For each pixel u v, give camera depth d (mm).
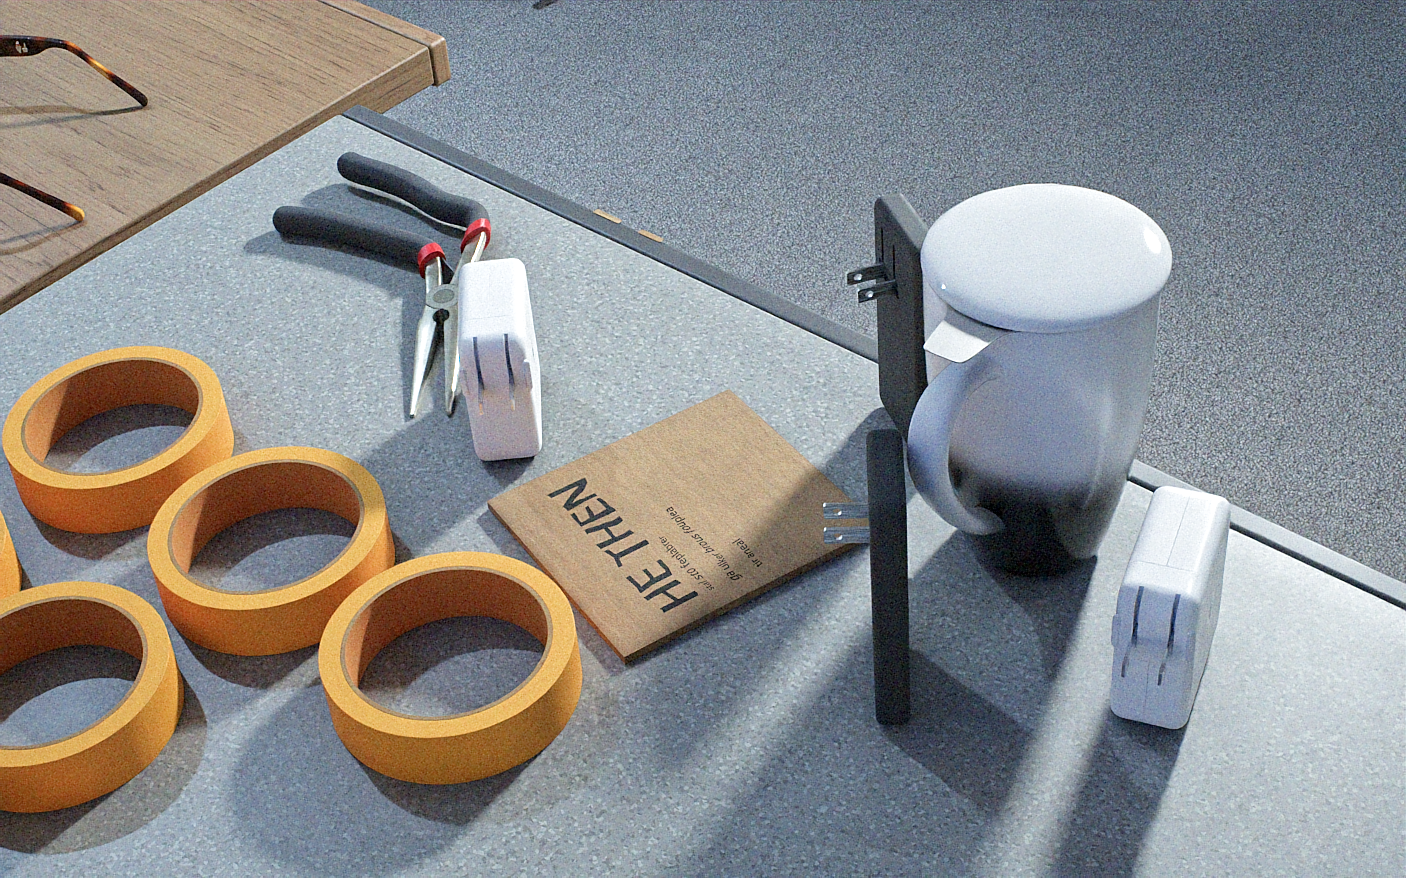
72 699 823
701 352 963
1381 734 761
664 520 871
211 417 912
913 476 754
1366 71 2545
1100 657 801
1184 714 760
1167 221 2334
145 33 1280
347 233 1040
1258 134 2455
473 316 886
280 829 765
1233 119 2483
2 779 768
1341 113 2477
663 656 818
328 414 948
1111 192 2385
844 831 746
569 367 962
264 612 820
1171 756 761
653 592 839
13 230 1122
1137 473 879
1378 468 2001
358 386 962
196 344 996
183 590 829
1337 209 2329
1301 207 2337
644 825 755
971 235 772
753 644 820
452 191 1081
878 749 774
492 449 904
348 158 1081
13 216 1133
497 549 872
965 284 752
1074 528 806
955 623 820
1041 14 2703
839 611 830
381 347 984
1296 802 740
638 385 948
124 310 1022
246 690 820
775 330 971
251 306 1017
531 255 1032
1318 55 2580
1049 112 2522
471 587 833
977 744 773
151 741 791
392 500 900
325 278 1030
